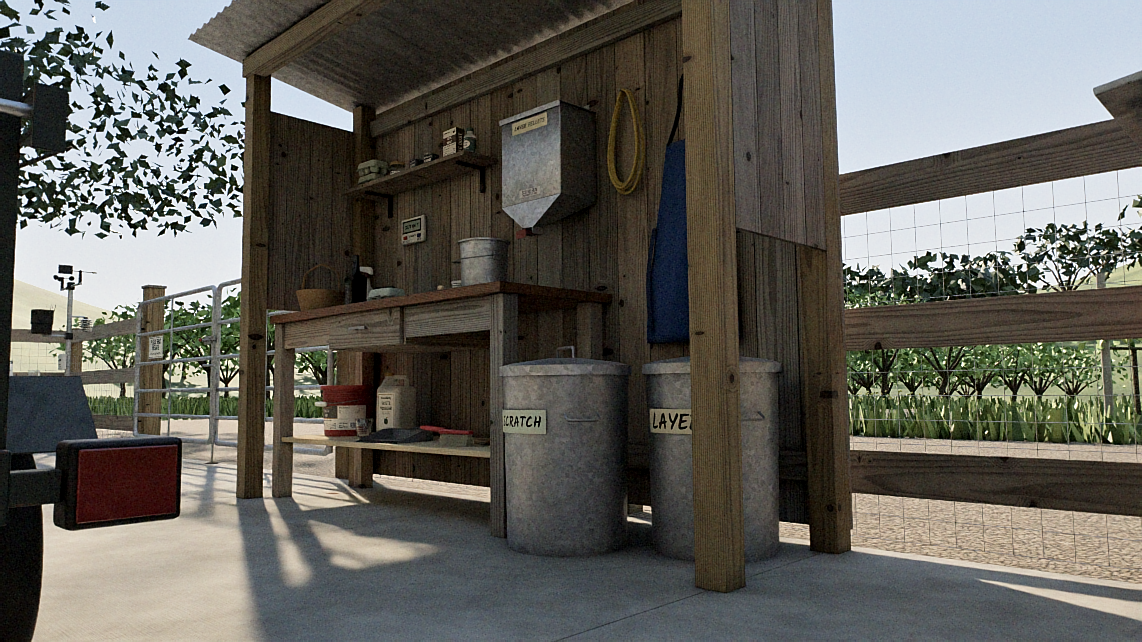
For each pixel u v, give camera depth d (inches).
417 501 140.44
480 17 133.98
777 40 89.45
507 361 106.62
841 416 94.81
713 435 76.94
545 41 135.96
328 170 165.90
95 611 71.27
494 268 114.73
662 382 92.58
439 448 115.28
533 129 124.55
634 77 121.74
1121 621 64.91
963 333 90.89
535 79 137.21
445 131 146.81
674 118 116.03
